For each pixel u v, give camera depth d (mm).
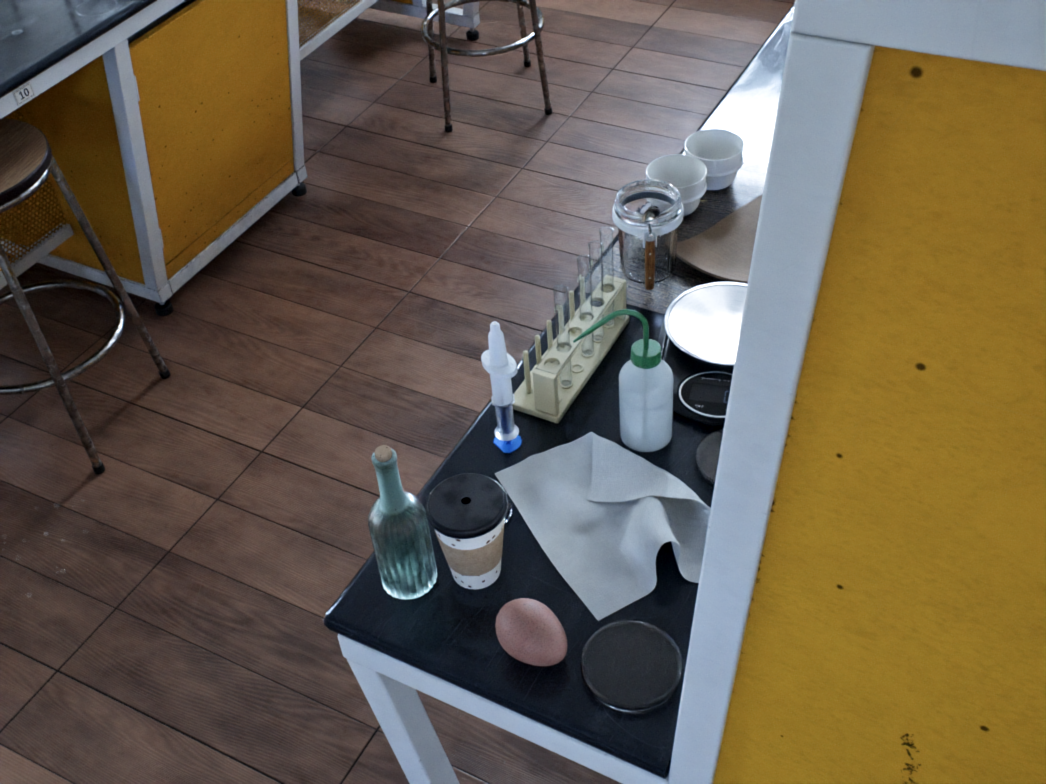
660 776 1099
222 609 2266
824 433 740
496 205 3203
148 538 2411
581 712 1139
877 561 791
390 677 1251
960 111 568
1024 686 799
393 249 3088
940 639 809
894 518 758
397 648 1209
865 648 854
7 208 2199
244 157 2984
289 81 3023
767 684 941
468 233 3117
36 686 2171
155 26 2661
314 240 3141
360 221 3192
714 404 1413
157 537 2411
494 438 1415
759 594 874
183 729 2082
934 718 866
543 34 3910
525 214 3163
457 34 3953
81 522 2457
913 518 750
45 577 2357
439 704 2080
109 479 2542
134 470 2557
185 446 2600
